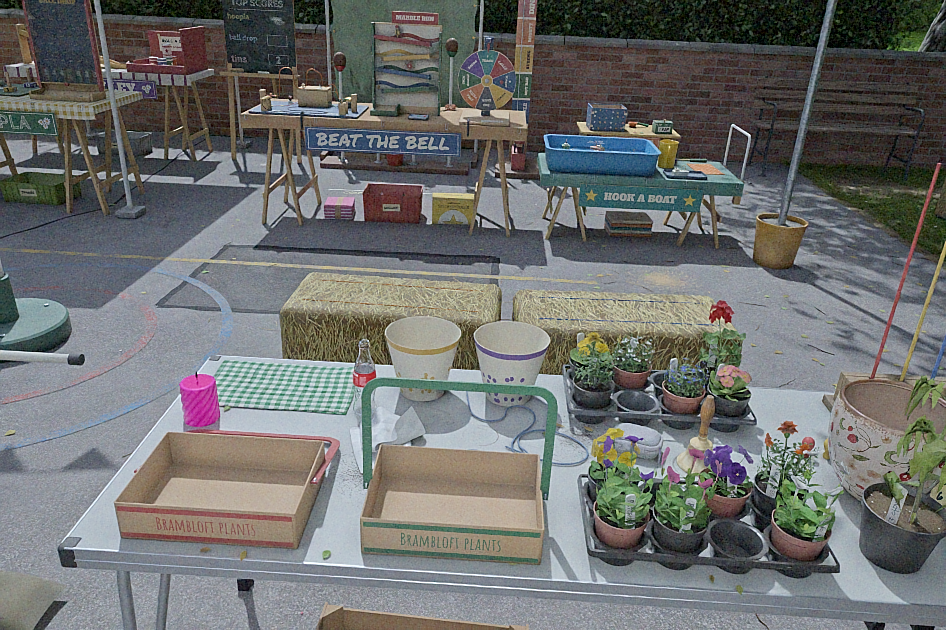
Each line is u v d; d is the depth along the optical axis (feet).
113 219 16.320
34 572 6.826
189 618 6.411
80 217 16.352
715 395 5.156
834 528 4.354
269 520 3.927
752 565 3.859
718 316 5.371
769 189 21.242
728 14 24.006
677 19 24.098
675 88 23.715
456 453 4.506
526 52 21.306
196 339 11.218
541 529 3.870
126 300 12.417
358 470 4.673
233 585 6.772
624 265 14.967
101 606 6.495
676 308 10.187
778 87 23.550
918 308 13.510
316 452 4.554
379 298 10.100
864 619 3.886
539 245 15.895
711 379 5.248
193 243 15.117
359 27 21.841
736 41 24.915
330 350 9.840
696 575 3.957
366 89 22.601
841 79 23.367
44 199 17.017
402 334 5.620
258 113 15.373
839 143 24.197
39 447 8.575
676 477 3.732
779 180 22.312
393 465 4.567
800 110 23.046
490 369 5.293
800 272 15.006
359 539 4.102
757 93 22.974
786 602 3.864
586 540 3.977
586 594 3.905
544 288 13.664
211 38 23.771
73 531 4.073
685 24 24.316
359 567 3.908
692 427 5.291
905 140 24.052
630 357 5.469
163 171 20.313
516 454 4.488
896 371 11.195
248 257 14.508
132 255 14.336
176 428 5.018
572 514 4.369
